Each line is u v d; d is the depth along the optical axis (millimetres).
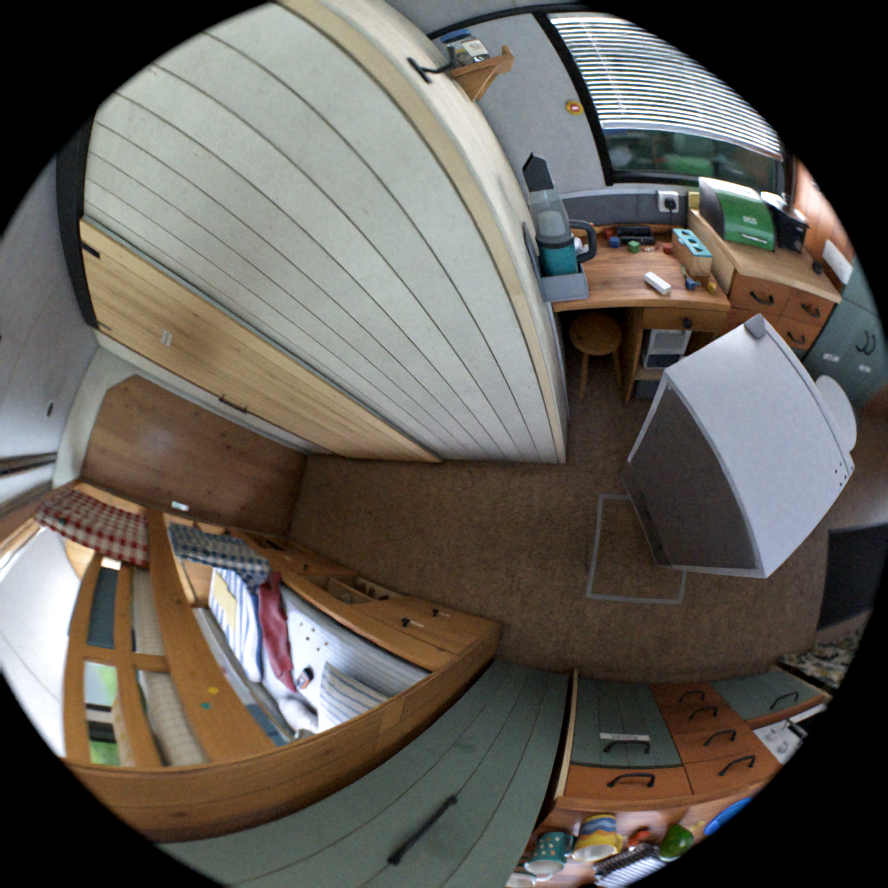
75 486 588
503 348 587
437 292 468
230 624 1068
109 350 819
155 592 428
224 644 1108
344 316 580
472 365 683
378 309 543
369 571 1640
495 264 382
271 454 2080
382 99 124
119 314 484
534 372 642
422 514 1588
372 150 203
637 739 291
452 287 448
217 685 268
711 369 335
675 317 556
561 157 472
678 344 711
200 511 1534
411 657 667
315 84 86
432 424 1145
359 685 609
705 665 490
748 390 271
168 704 183
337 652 758
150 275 357
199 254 363
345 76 83
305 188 260
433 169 229
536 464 1332
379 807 184
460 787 257
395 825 143
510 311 472
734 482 267
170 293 441
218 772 96
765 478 220
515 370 656
